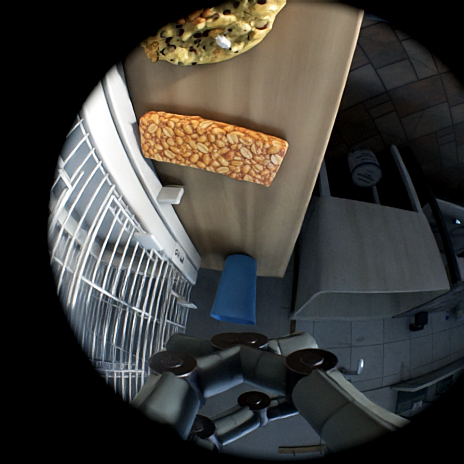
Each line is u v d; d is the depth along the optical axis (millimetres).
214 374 53
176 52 77
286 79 111
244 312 265
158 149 141
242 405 69
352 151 1113
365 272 563
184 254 277
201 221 255
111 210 128
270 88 117
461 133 827
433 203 796
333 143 1111
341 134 1053
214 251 324
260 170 161
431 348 879
